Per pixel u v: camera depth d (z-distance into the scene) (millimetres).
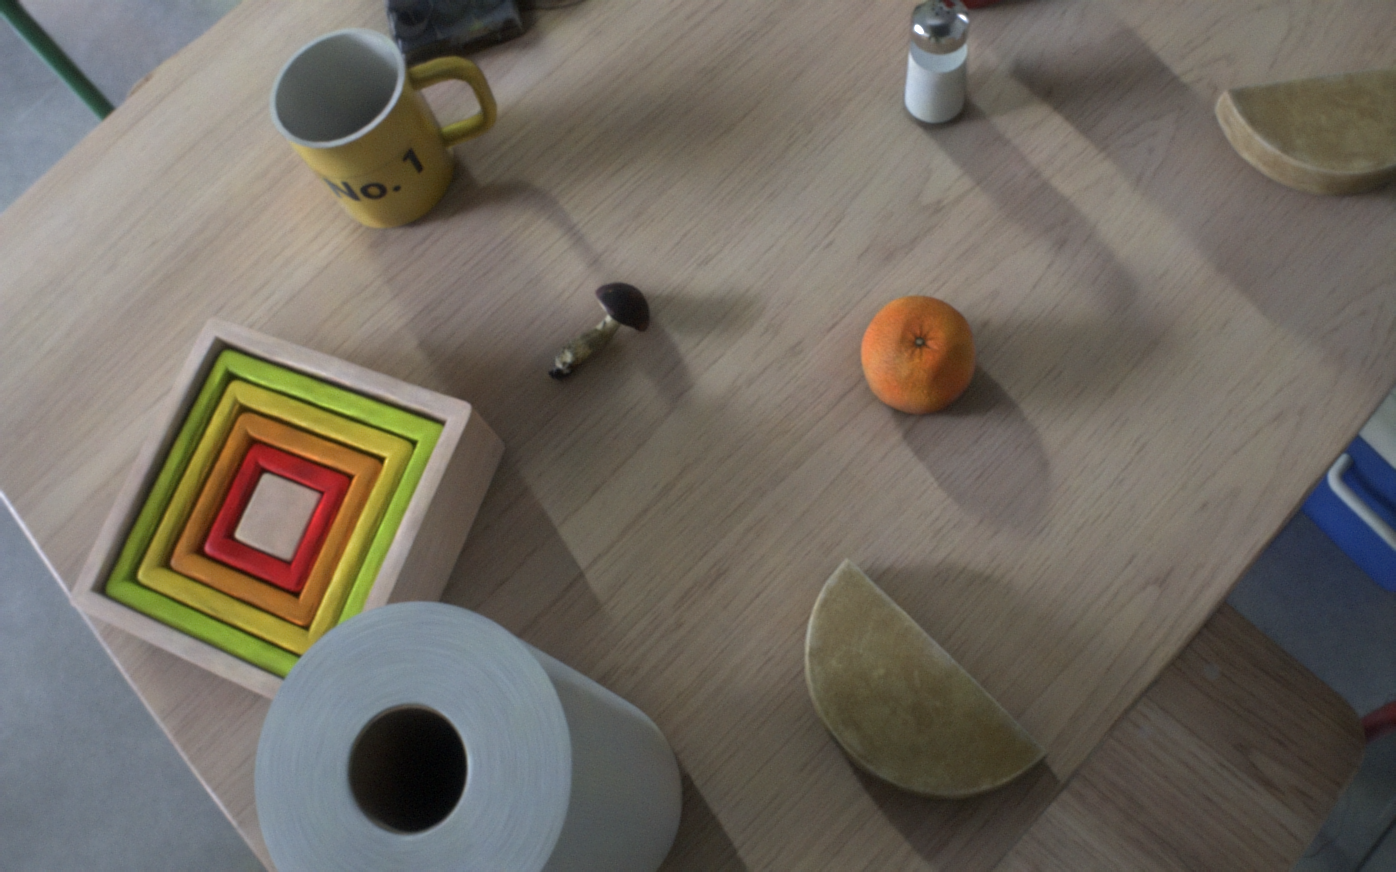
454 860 355
